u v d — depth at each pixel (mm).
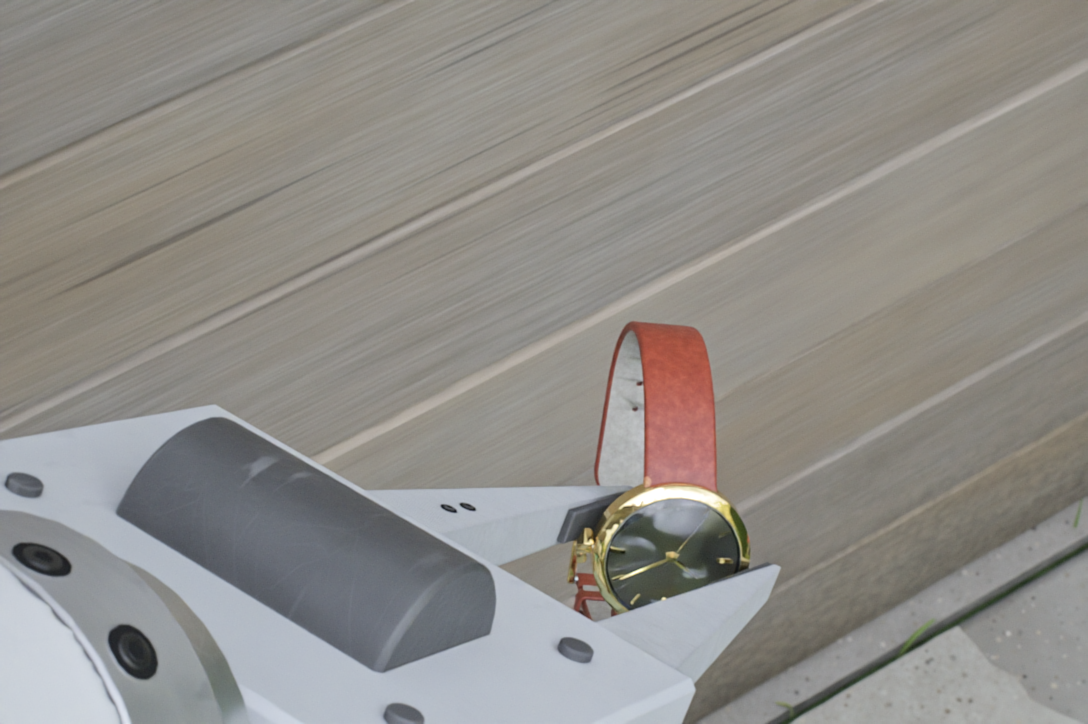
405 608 393
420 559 400
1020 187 1183
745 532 552
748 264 1088
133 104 783
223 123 816
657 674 431
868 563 1442
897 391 1285
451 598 401
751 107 994
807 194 1074
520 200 950
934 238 1172
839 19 983
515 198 947
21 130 763
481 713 392
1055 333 1346
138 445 444
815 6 966
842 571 1428
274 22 791
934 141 1105
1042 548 1568
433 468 1066
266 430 970
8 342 839
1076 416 1453
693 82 962
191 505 408
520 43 876
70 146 786
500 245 966
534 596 444
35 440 430
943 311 1244
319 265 912
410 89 860
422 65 853
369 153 874
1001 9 1049
